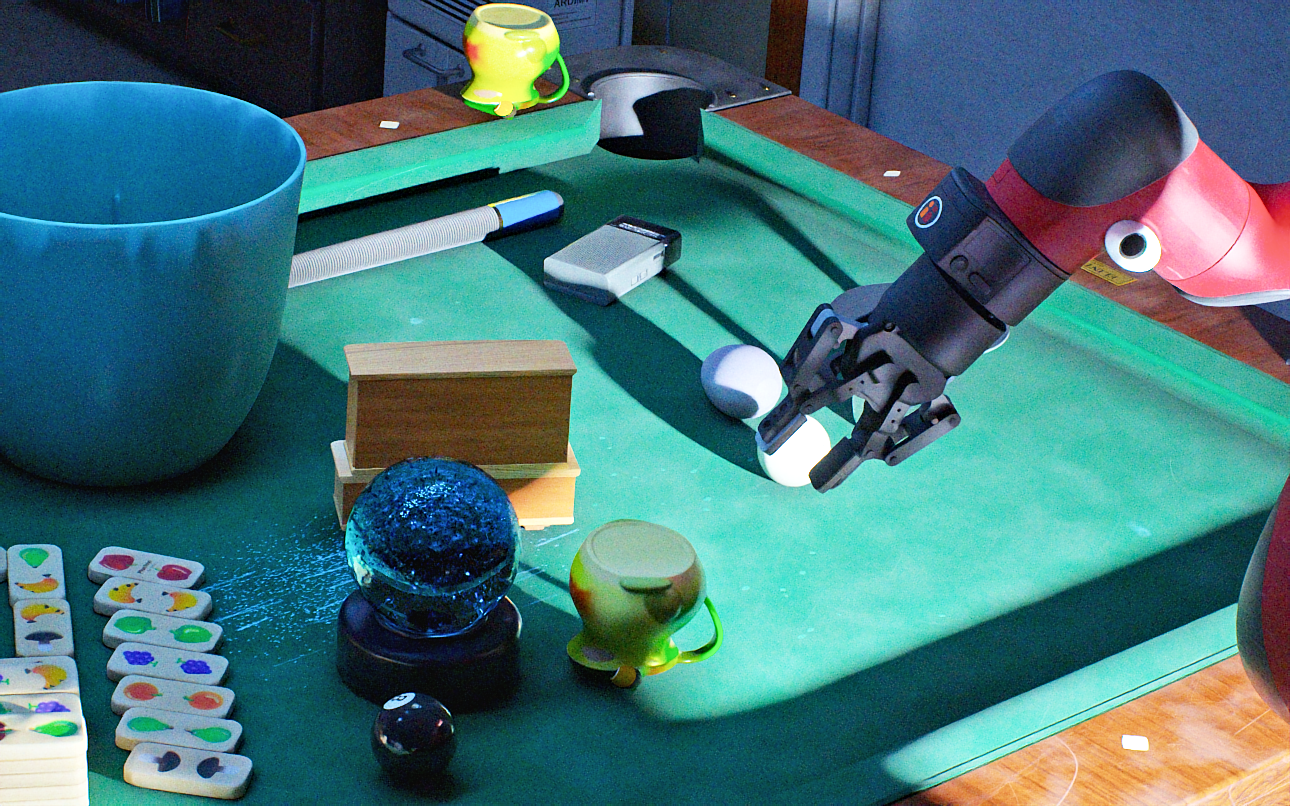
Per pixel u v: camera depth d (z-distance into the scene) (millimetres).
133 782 1980
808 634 2232
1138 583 2338
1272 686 1767
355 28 5046
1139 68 4482
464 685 2088
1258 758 2033
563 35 4842
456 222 2814
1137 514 2443
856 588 2299
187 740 2018
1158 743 2042
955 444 2534
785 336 2705
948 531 2393
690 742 2086
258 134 2431
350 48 5055
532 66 2975
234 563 2262
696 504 2403
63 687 2005
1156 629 2275
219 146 2460
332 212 2882
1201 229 2027
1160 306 2717
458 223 2815
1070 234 2005
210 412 2326
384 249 2763
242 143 2446
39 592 2182
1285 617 1749
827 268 2850
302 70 5049
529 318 2699
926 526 2398
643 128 3180
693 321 2719
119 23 5598
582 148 3052
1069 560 2364
